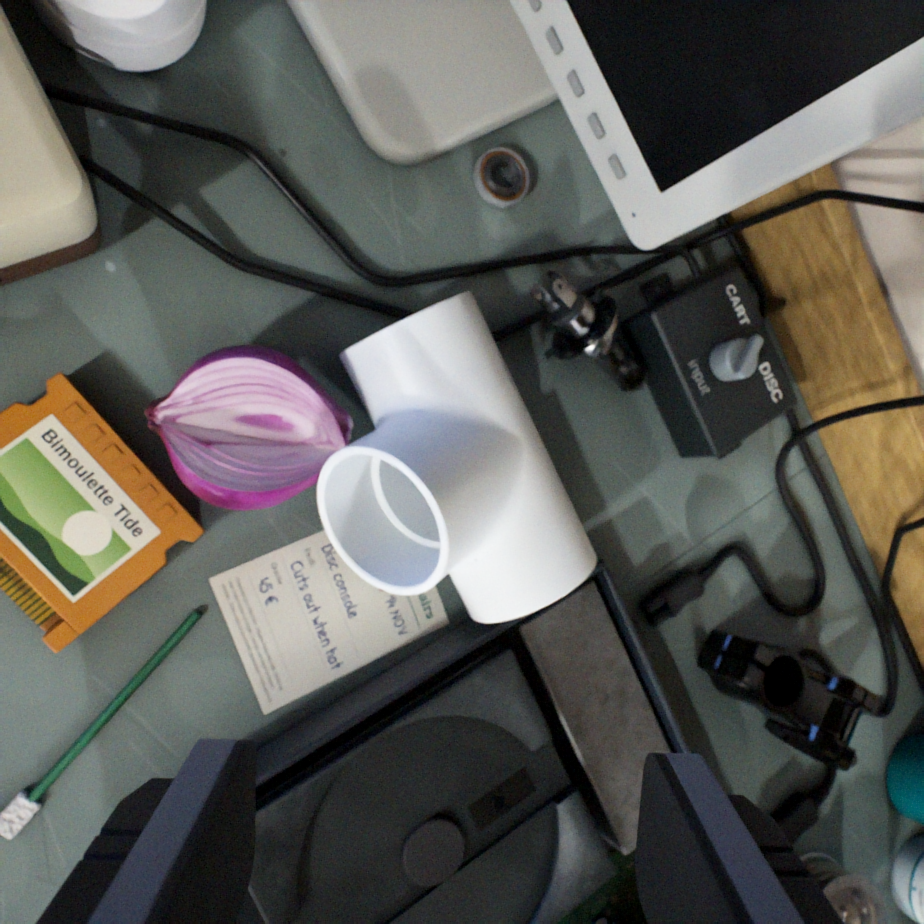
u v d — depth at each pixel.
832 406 0.471
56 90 0.316
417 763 0.342
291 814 0.316
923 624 0.494
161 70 0.353
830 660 0.489
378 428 0.325
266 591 0.360
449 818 0.350
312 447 0.329
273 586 0.361
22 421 0.311
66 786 0.327
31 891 0.320
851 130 0.245
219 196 0.360
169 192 0.352
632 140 0.325
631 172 0.335
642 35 0.294
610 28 0.305
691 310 0.418
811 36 0.241
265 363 0.306
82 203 0.282
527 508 0.338
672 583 0.438
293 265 0.372
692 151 0.304
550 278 0.396
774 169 0.275
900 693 0.511
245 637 0.355
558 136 0.430
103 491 0.321
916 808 0.482
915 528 0.436
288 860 0.315
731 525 0.464
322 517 0.330
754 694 0.418
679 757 0.101
